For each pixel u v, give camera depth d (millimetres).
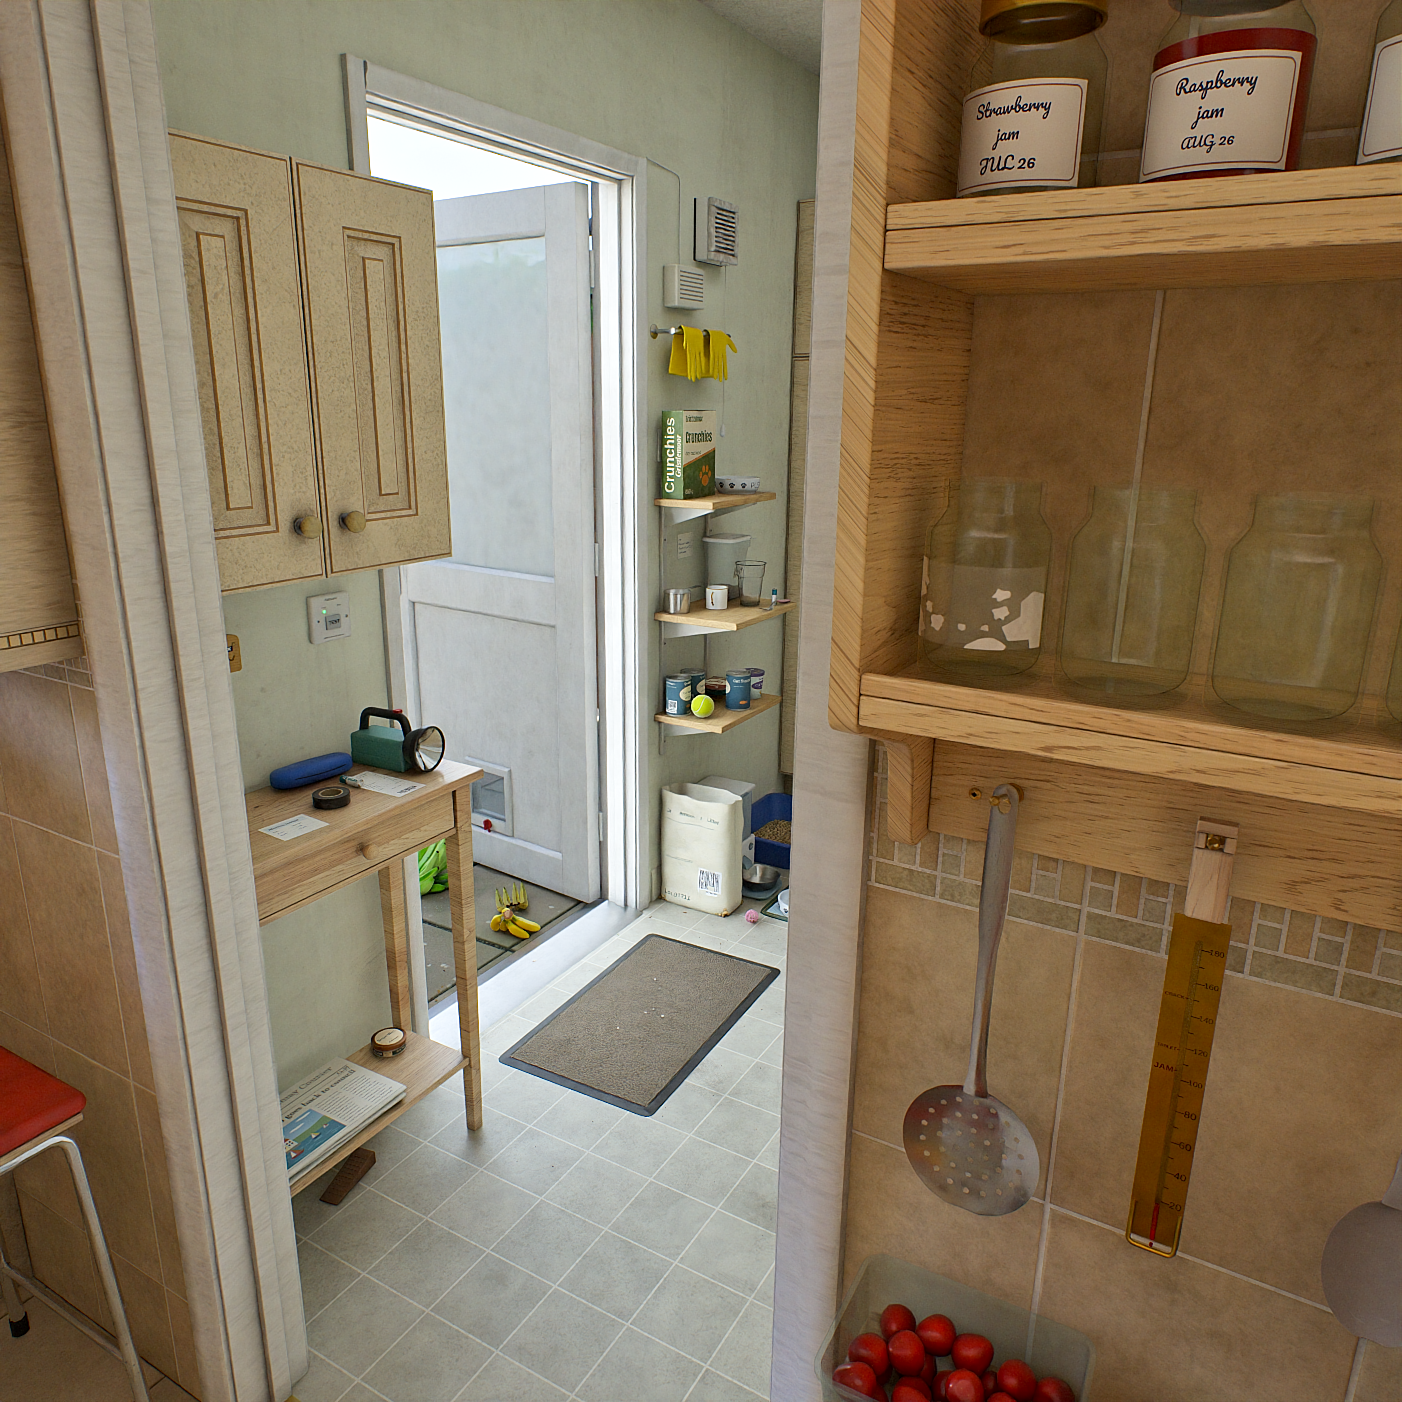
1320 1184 684
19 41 1063
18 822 1476
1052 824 698
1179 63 488
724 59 2887
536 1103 2299
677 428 2811
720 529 3260
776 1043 2522
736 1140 2192
